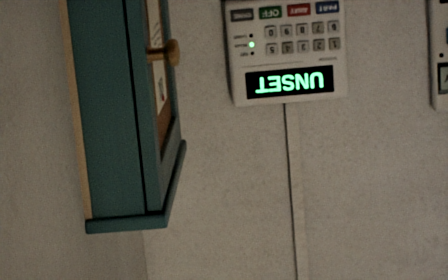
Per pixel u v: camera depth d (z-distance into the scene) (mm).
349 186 1440
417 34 1385
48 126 927
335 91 1382
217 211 1457
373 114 1414
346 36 1390
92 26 1012
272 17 1358
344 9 1362
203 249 1472
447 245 1454
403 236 1454
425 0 1374
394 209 1445
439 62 1371
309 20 1361
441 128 1414
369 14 1381
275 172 1440
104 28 1012
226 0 1385
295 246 1453
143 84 1025
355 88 1406
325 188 1442
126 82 1024
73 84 1027
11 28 822
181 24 1396
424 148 1422
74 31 1014
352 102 1411
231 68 1382
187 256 1476
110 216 1058
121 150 1041
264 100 1389
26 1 878
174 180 1159
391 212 1446
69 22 1012
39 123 893
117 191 1051
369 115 1415
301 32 1361
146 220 1051
